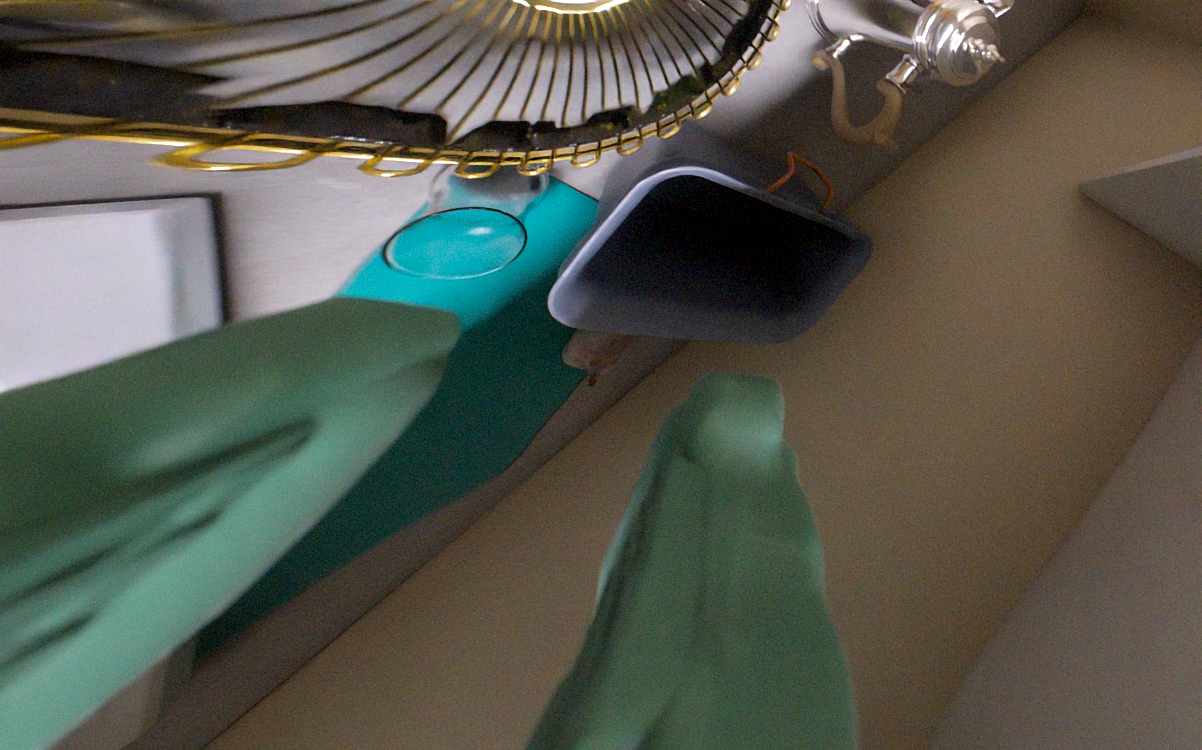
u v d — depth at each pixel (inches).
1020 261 14.75
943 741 5.79
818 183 16.58
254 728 9.67
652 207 11.07
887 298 14.85
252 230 6.15
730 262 12.10
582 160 9.64
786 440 11.64
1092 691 3.00
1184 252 12.81
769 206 15.01
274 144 3.84
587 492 11.21
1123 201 13.89
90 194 5.41
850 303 15.02
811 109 14.70
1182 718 2.08
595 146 6.47
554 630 8.97
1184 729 2.04
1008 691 4.60
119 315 5.68
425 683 9.08
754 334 10.80
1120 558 4.54
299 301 6.80
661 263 9.54
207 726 9.50
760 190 8.79
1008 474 9.88
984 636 7.42
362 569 9.75
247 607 8.64
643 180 6.76
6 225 5.05
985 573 8.29
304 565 8.86
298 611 9.36
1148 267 13.35
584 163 5.87
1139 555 4.10
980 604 7.85
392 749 8.58
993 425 10.91
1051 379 11.51
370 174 4.01
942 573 8.45
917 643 7.53
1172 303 12.25
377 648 9.85
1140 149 17.25
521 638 9.05
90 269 5.41
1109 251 14.16
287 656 9.73
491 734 8.18
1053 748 3.04
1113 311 12.57
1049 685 3.73
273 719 9.65
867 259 12.99
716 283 10.76
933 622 7.75
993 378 11.92
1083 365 11.58
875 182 19.21
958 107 21.30
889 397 12.13
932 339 13.30
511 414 10.47
